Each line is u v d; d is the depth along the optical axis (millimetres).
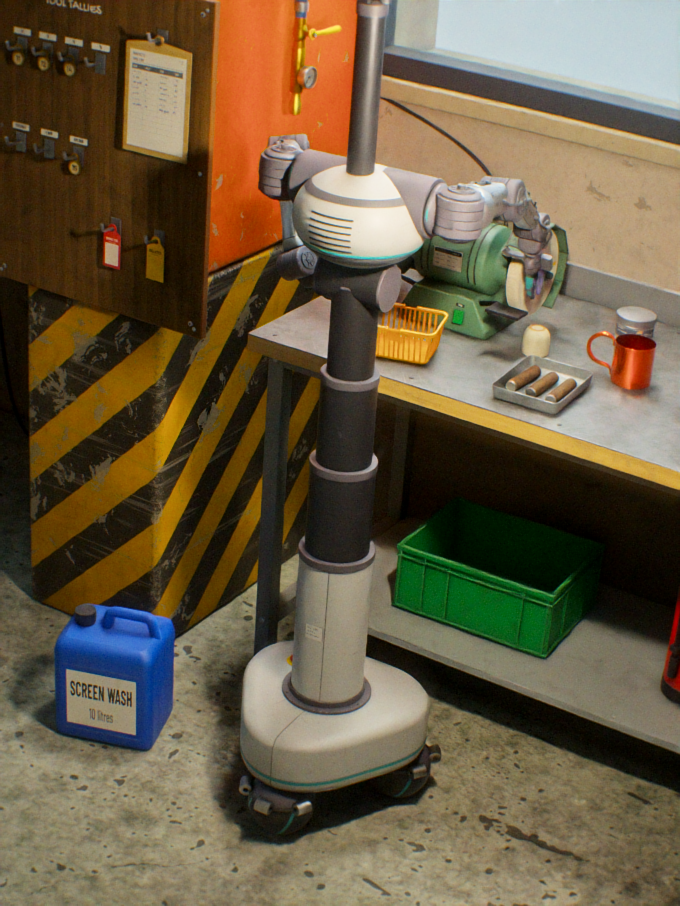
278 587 4147
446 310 3911
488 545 4367
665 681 3936
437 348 3832
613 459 3453
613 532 4395
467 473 4574
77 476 4220
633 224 4072
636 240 4082
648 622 4226
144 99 3675
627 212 4070
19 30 3813
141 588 4235
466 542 4398
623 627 4199
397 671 3829
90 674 3866
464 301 3878
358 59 3112
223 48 3789
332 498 3472
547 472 4440
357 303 3310
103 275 3928
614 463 3455
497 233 3845
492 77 4119
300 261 3536
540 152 4137
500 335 3922
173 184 3731
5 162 3972
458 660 4029
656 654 4100
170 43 3606
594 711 3875
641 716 3867
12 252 4057
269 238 4181
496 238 3841
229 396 4238
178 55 3589
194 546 4302
